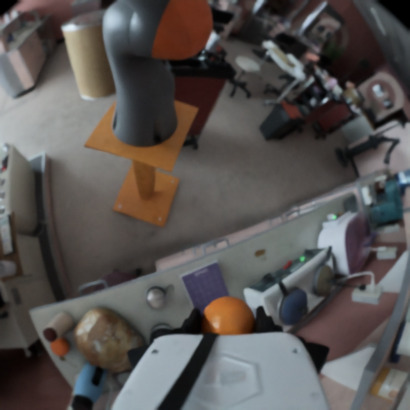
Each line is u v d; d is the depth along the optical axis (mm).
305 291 454
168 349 84
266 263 551
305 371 50
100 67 910
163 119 434
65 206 1110
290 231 602
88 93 1165
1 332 370
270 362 63
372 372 82
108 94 1286
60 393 288
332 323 392
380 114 2614
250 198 1586
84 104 1232
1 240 458
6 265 408
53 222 1063
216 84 749
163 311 439
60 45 1133
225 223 1475
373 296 338
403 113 2602
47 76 1082
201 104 908
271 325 126
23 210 728
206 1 106
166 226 1330
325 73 1787
